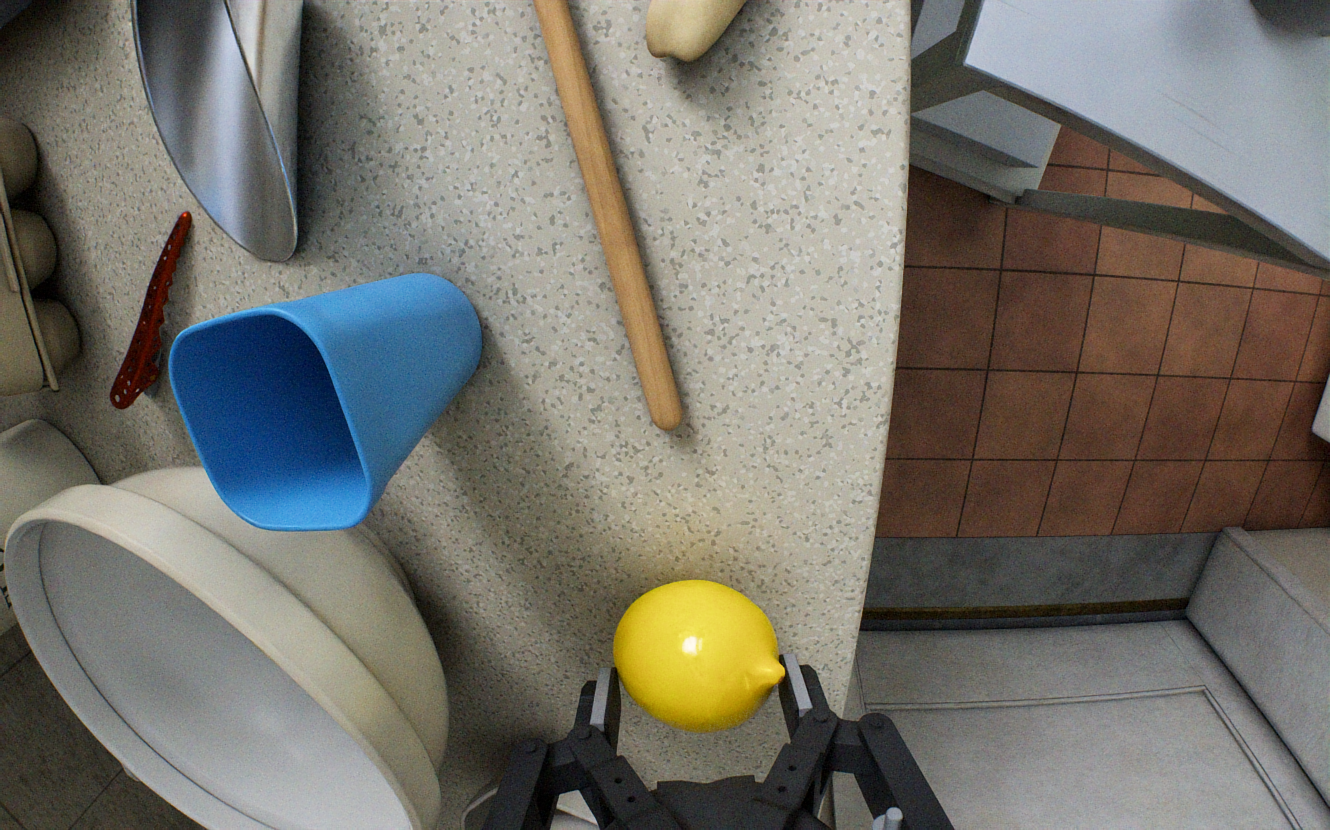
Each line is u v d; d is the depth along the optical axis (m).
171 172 0.216
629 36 0.176
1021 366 1.067
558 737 0.330
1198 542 1.160
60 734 0.347
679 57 0.166
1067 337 1.027
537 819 0.168
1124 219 0.552
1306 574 0.948
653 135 0.189
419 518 0.274
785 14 0.166
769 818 0.143
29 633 0.202
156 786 0.244
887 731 0.178
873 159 0.182
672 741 0.317
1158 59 0.250
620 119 0.188
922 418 1.145
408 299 0.178
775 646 0.220
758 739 0.306
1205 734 0.947
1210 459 1.070
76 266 0.245
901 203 0.187
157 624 0.272
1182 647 1.163
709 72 0.178
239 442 0.163
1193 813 0.804
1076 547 1.216
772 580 0.258
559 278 0.215
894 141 0.178
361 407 0.140
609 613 0.280
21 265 0.213
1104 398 1.062
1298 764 0.806
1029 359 1.058
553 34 0.168
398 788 0.180
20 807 0.298
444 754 0.235
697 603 0.221
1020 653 1.246
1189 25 0.238
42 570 0.203
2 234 0.198
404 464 0.261
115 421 0.285
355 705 0.172
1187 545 1.168
